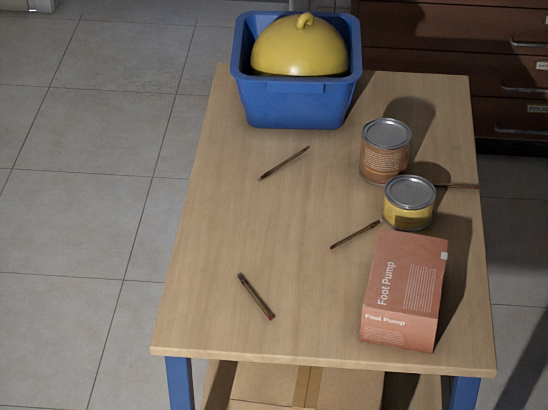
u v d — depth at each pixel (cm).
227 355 171.2
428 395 224.2
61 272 280.0
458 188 203.9
